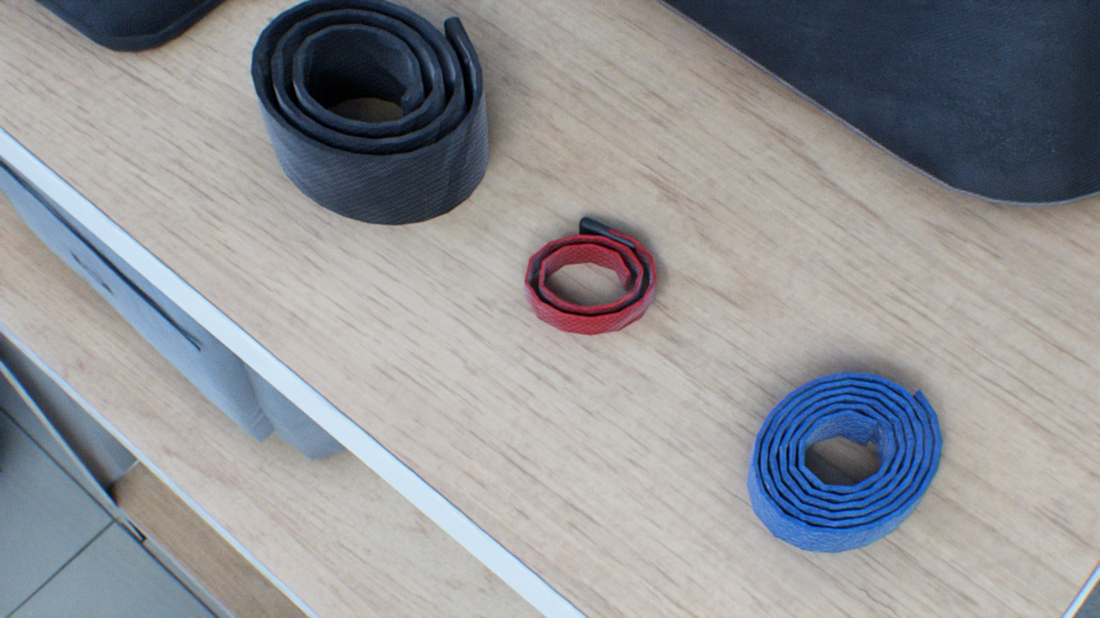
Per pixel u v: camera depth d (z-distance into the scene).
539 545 0.382
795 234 0.437
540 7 0.493
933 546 0.379
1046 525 0.381
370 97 0.472
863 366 0.410
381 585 0.855
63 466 1.633
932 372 0.409
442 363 0.414
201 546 1.466
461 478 0.393
